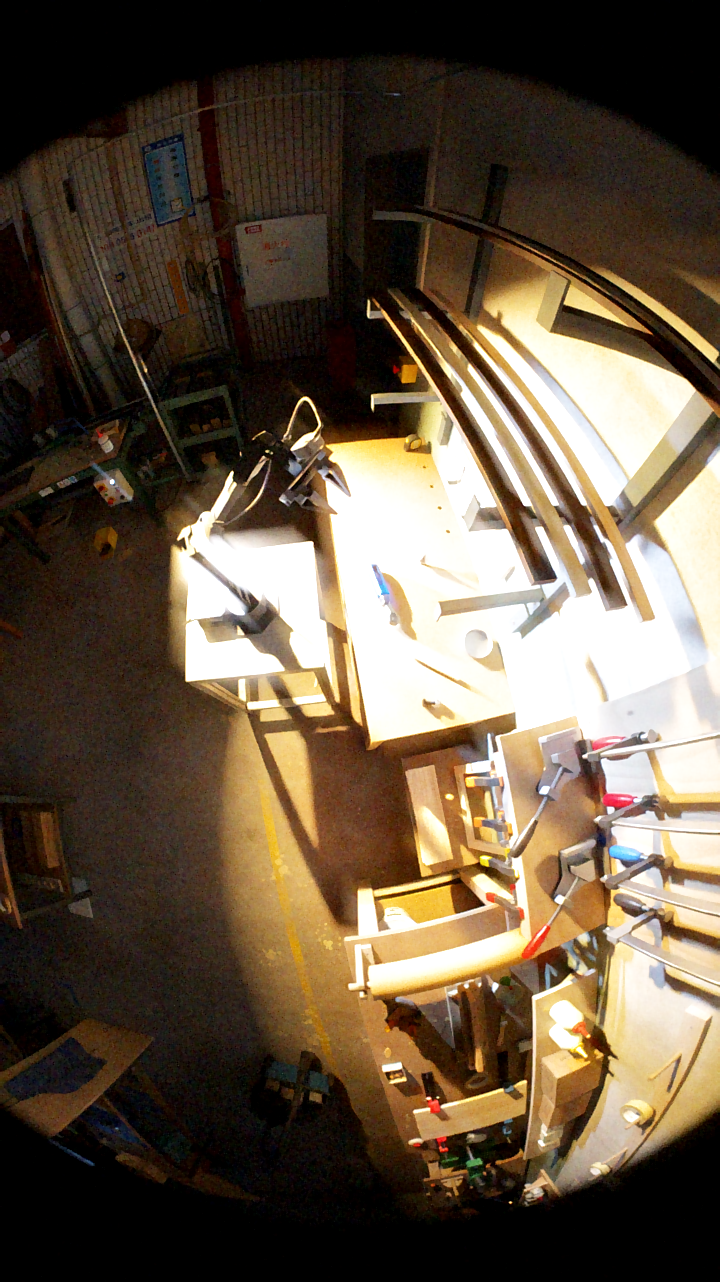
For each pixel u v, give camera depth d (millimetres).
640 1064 222
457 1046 696
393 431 2621
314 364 2988
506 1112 469
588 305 371
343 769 1816
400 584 1200
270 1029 1255
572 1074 327
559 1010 487
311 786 1784
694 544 364
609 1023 415
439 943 875
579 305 390
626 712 549
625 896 484
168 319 2220
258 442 642
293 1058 1167
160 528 2296
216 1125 736
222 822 1702
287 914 1546
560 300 169
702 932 272
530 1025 720
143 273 1653
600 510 466
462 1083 618
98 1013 1110
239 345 2633
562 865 601
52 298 1321
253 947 1465
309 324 2696
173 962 1381
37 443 1444
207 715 1889
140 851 1611
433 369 572
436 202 570
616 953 498
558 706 819
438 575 1214
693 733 385
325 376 2903
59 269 1089
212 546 819
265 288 2097
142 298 1896
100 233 1038
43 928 1311
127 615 2075
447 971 678
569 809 649
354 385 2772
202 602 1204
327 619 2083
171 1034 1150
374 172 840
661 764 455
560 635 777
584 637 685
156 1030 1145
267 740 1856
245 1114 861
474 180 367
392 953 865
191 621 1238
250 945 1468
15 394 2081
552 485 479
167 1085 901
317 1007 1337
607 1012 443
